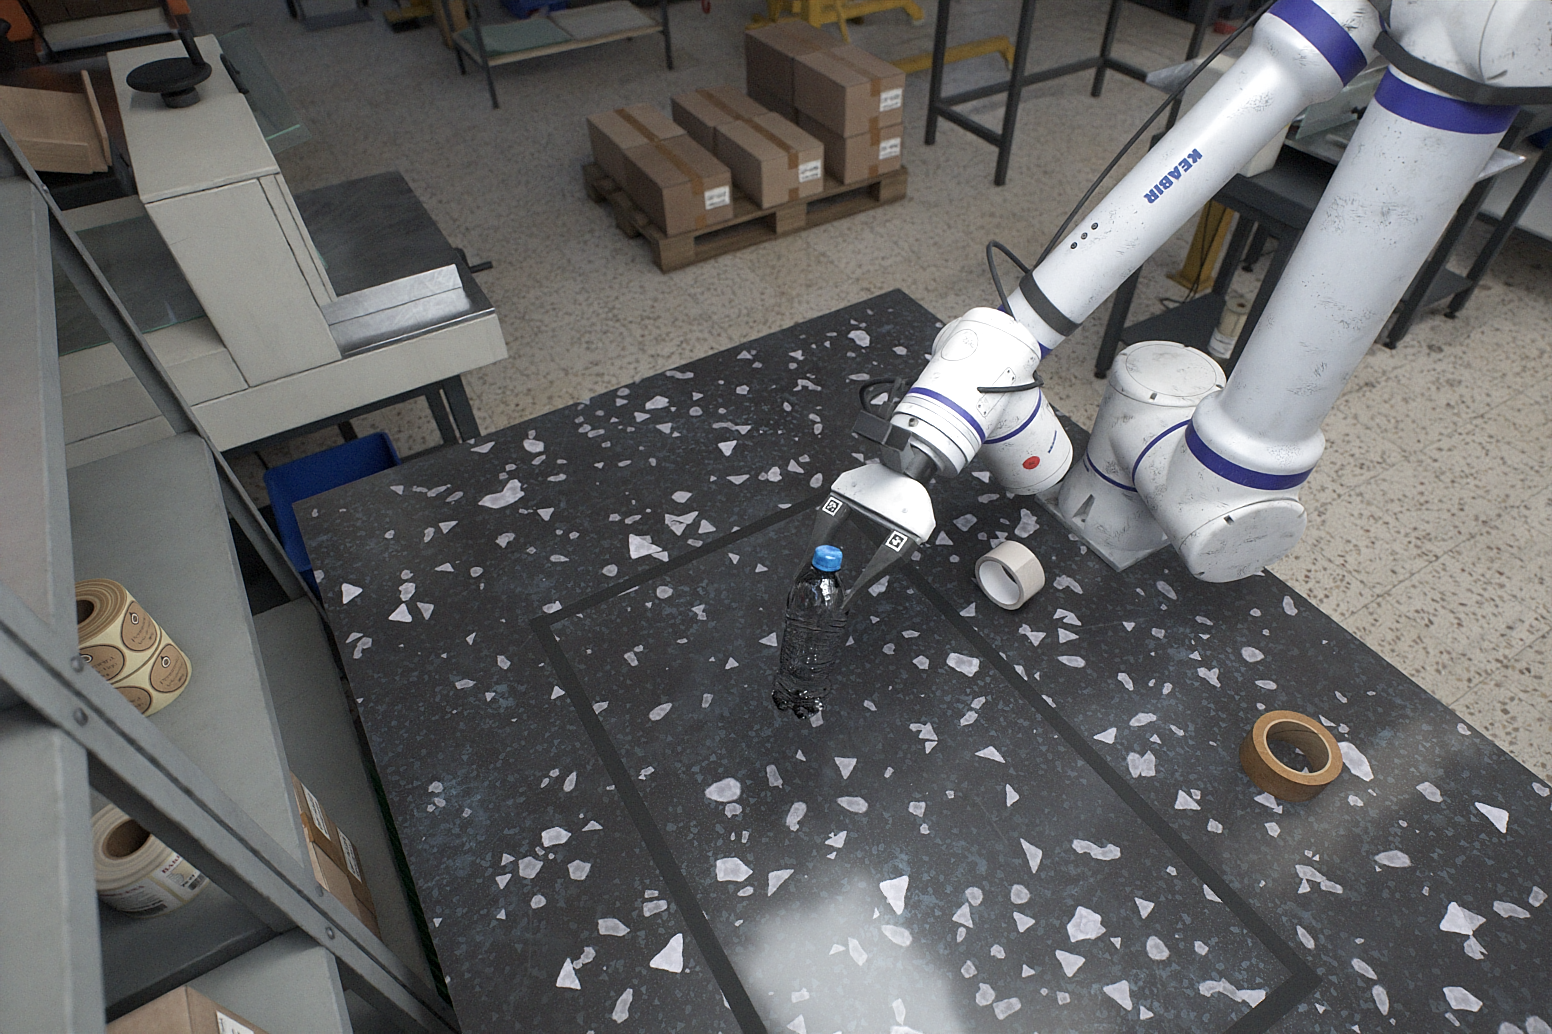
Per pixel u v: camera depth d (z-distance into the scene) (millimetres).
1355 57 862
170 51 1716
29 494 712
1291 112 908
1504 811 1122
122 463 1365
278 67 5125
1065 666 1280
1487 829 1106
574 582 1399
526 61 5146
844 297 3393
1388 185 837
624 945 1023
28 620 582
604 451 1611
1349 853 1087
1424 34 772
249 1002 840
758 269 3539
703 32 5453
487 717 1233
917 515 912
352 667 1293
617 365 3110
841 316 1902
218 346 1498
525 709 1241
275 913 858
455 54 4940
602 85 4882
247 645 1125
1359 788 1146
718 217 3492
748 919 1042
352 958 939
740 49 5243
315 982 851
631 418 1675
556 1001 984
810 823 1122
